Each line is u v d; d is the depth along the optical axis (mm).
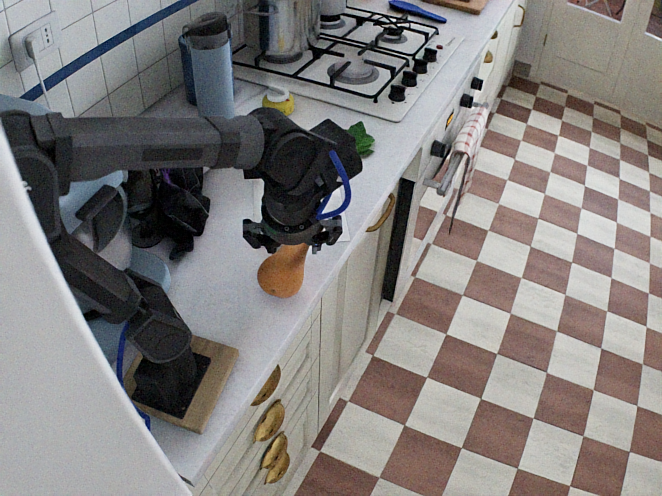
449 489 1466
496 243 2201
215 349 724
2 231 211
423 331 1879
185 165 470
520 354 1817
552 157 2673
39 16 771
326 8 1446
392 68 1240
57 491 302
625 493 1417
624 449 1534
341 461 1528
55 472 296
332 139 594
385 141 1108
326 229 732
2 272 218
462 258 2133
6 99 604
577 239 2244
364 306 1402
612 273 2107
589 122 2978
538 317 1935
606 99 3176
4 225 211
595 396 1689
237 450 854
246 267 851
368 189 996
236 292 815
